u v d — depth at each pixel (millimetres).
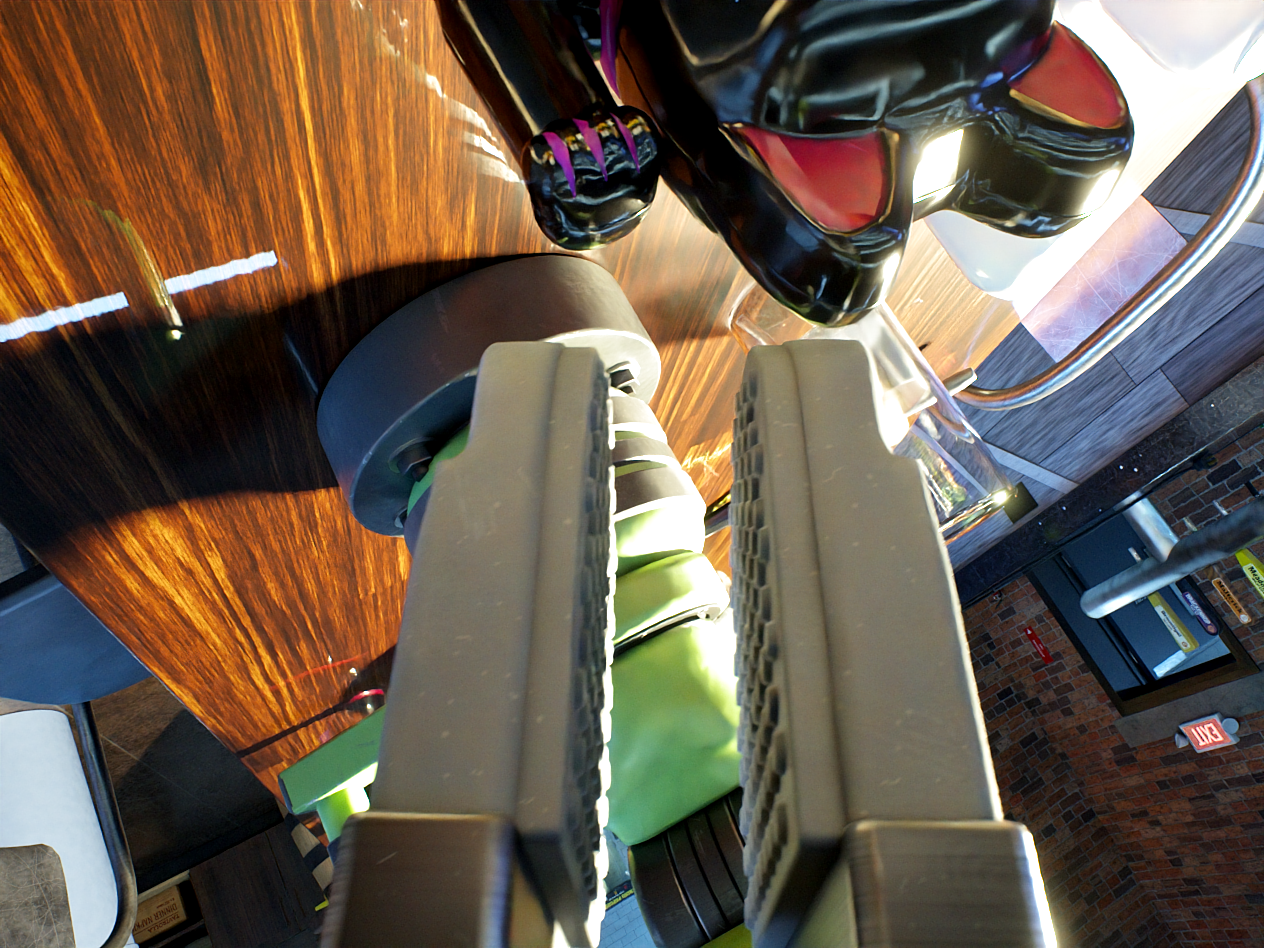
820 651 65
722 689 401
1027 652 7266
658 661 394
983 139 177
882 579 67
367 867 56
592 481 76
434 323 402
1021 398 1064
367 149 322
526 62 169
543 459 75
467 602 68
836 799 59
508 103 171
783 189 162
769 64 159
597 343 428
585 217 166
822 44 156
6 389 333
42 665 1146
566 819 61
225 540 510
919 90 166
